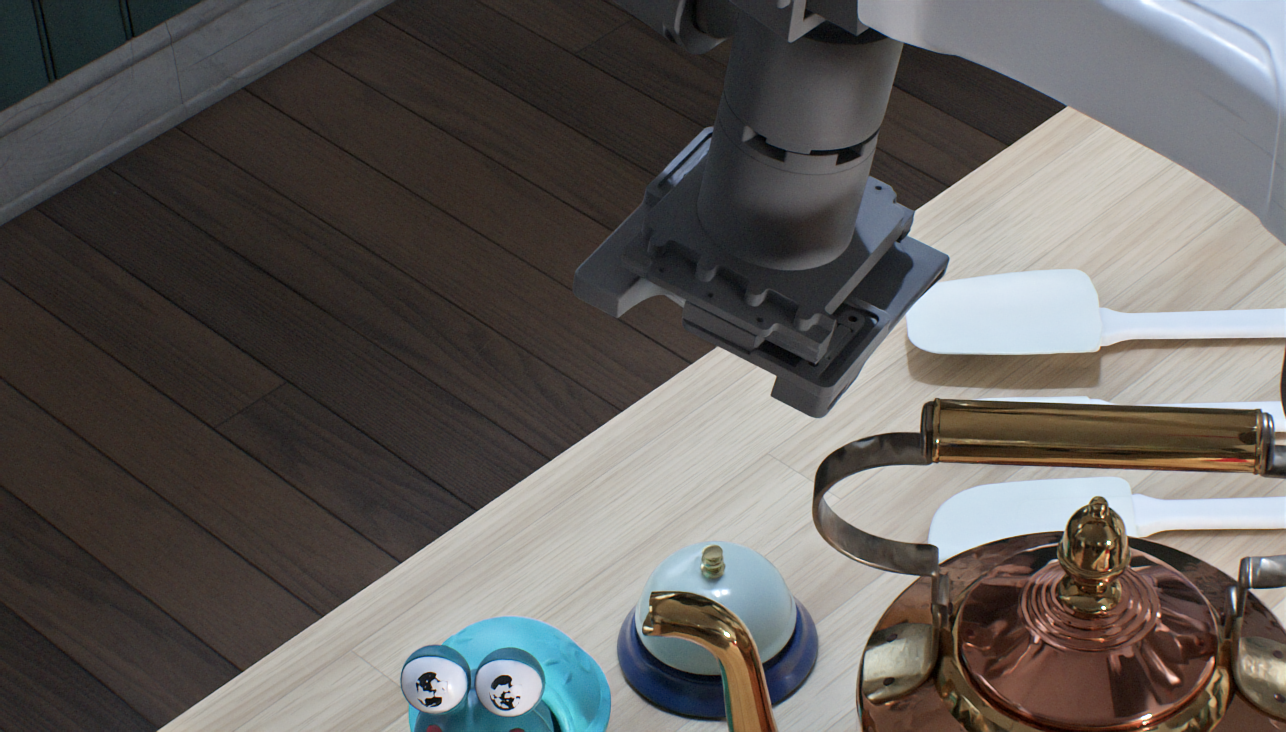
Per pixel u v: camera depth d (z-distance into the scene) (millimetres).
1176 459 1084
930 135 3091
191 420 2842
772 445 1504
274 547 2716
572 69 3202
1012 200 1630
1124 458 1086
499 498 1487
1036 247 1601
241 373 2885
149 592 2684
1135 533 1436
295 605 2663
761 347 1176
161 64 3124
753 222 1167
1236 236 1599
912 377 1534
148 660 2625
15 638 2652
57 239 3043
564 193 3055
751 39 1127
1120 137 1664
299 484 2772
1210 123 990
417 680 1242
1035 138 1667
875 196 1217
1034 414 1090
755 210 1164
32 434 2839
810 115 1131
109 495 2775
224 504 2759
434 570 1454
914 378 1533
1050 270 1558
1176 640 1173
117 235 3043
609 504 1480
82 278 2998
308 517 2741
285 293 2966
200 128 3162
